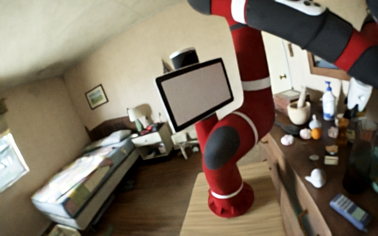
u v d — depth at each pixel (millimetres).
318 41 176
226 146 399
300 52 896
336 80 616
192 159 2408
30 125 1817
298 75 1046
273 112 475
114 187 1911
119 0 1366
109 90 2678
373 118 403
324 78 722
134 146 2659
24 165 1605
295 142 612
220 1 244
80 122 3012
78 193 1325
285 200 692
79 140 2878
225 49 2187
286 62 1161
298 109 674
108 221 1567
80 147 2860
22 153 1571
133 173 2588
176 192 1788
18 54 1042
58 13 978
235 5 232
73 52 2033
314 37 176
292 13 178
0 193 1009
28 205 1403
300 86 1070
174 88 398
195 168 2148
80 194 1340
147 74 2483
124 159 2361
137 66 2448
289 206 624
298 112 679
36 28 933
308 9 160
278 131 753
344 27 137
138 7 1721
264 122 445
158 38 2236
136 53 2364
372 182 249
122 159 2257
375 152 316
